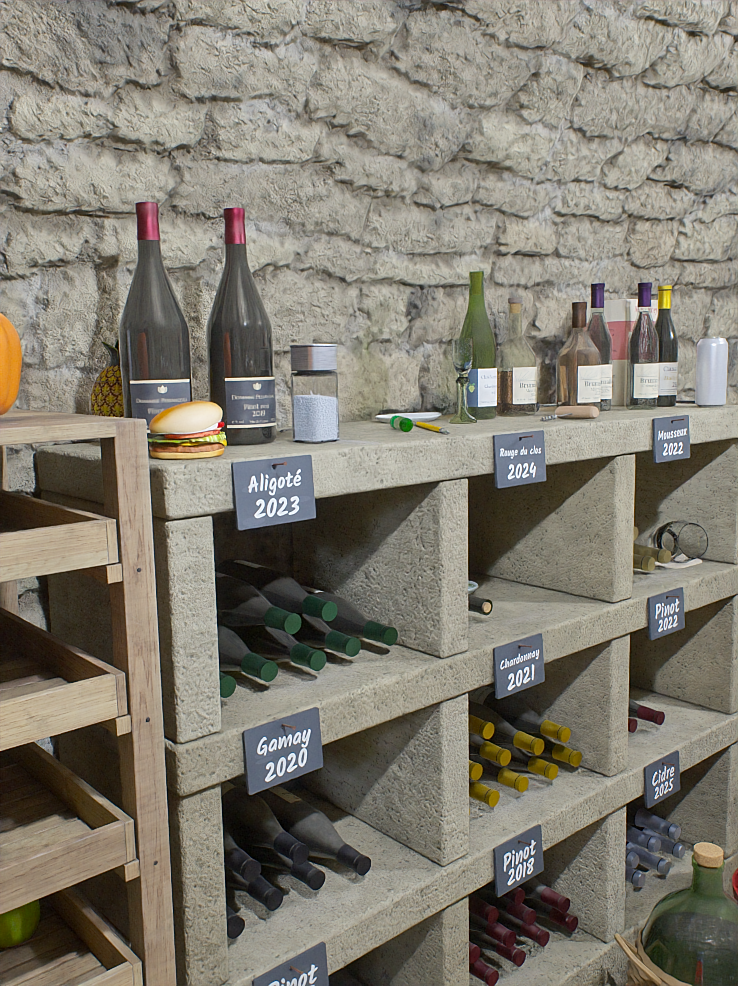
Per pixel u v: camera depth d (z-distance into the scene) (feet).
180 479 3.790
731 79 6.788
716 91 6.999
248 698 4.482
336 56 5.003
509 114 6.009
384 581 5.279
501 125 5.966
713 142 7.482
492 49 5.459
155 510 3.849
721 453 7.051
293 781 6.265
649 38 5.992
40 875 3.319
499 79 5.659
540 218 6.836
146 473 3.419
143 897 3.597
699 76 6.555
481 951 6.351
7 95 4.173
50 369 4.860
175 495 3.782
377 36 4.971
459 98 5.604
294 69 4.830
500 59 5.544
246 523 3.980
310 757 4.357
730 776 7.333
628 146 6.848
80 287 4.802
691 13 5.915
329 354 4.558
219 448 4.078
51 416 3.696
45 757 4.125
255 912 4.800
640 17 5.817
